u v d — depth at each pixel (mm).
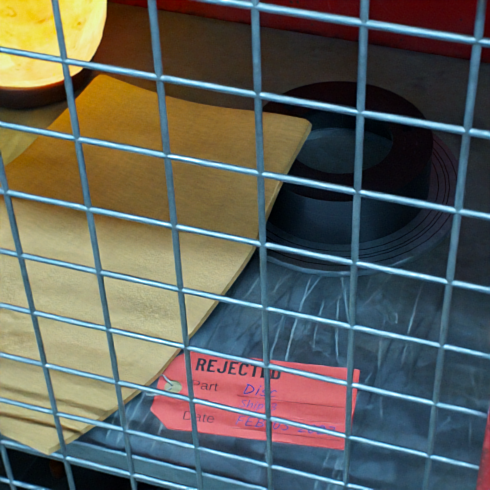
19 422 733
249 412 629
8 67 916
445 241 859
